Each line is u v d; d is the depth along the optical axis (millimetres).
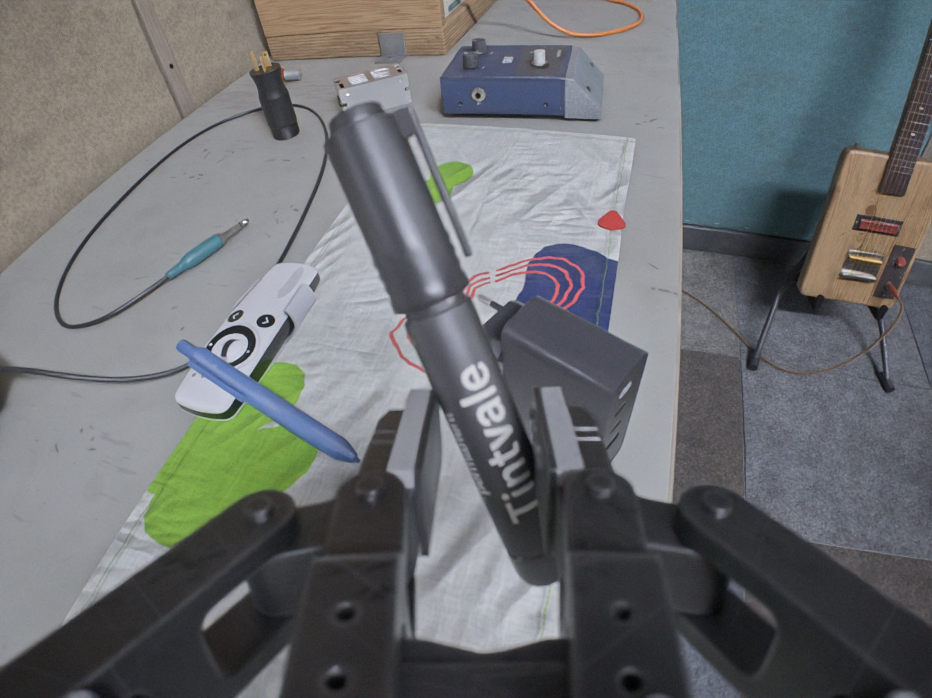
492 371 119
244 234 441
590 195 425
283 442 292
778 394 1139
